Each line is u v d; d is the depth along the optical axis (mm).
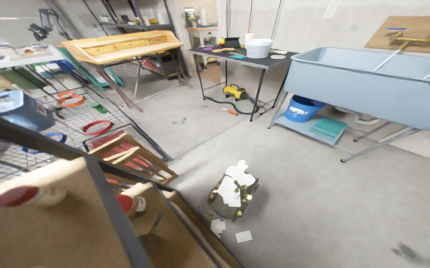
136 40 1482
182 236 451
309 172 1069
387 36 834
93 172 296
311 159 1161
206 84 2391
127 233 222
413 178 1014
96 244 200
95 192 258
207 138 1379
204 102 1922
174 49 1756
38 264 185
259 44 969
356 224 807
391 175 1036
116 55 1241
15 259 189
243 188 558
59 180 278
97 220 223
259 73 1632
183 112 1743
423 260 688
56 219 225
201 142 1338
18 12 2670
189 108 1812
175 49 1753
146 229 468
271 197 934
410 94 592
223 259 630
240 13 1302
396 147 1239
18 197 200
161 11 1986
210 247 608
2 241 205
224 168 1113
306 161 1146
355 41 943
